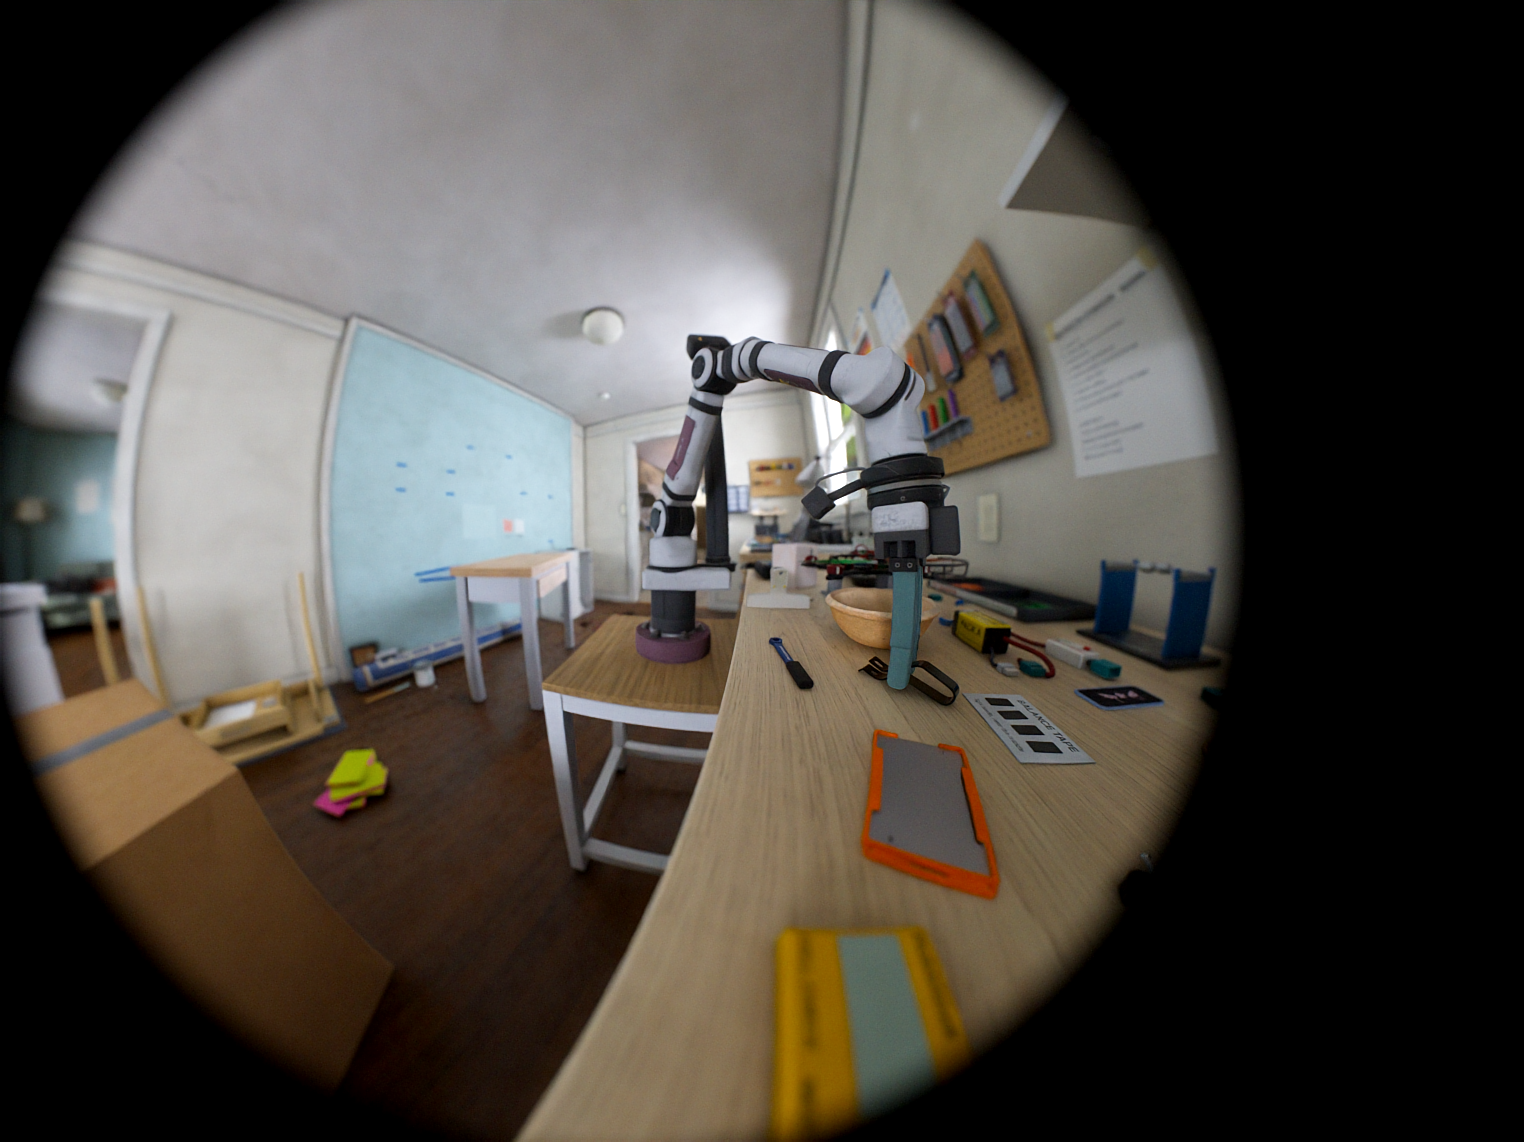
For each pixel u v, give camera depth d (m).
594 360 2.116
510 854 0.480
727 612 2.783
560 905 0.357
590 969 0.218
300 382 0.947
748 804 0.094
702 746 0.934
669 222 0.861
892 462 0.143
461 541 2.020
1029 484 0.224
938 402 0.430
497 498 2.346
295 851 0.264
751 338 0.287
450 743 0.900
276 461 0.902
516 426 2.511
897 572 0.150
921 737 0.097
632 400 2.917
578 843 0.440
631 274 1.208
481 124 0.364
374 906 0.240
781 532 2.542
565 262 1.102
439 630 1.808
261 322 0.659
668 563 0.528
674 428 3.059
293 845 0.275
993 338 0.222
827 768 0.103
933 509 0.129
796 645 0.269
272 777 0.429
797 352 0.219
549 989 0.173
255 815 0.112
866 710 0.138
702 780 0.115
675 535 0.554
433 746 0.861
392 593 1.509
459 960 0.194
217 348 0.501
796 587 0.544
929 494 0.127
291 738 0.605
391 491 1.507
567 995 0.165
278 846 0.118
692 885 0.061
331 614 1.140
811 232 0.762
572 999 0.158
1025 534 0.241
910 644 0.137
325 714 0.825
